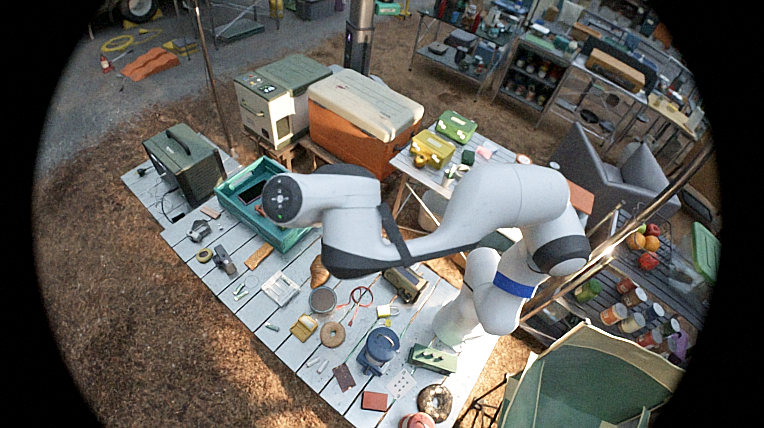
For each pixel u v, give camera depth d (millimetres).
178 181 1393
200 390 1423
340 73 1942
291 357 962
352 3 2512
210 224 1222
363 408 864
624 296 1460
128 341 1493
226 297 1050
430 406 894
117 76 2954
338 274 451
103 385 1325
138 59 3132
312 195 421
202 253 1118
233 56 3472
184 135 1523
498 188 450
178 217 1490
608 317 1346
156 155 1414
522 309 1370
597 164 1854
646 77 2675
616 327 1371
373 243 452
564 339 1000
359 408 897
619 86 2587
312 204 422
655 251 1148
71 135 2363
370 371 950
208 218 1238
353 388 931
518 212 457
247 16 4295
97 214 1932
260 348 1600
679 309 1030
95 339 1456
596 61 2610
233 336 1616
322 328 1011
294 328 1009
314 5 4239
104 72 3003
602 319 1380
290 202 414
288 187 415
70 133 2377
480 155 1713
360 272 444
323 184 432
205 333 1600
